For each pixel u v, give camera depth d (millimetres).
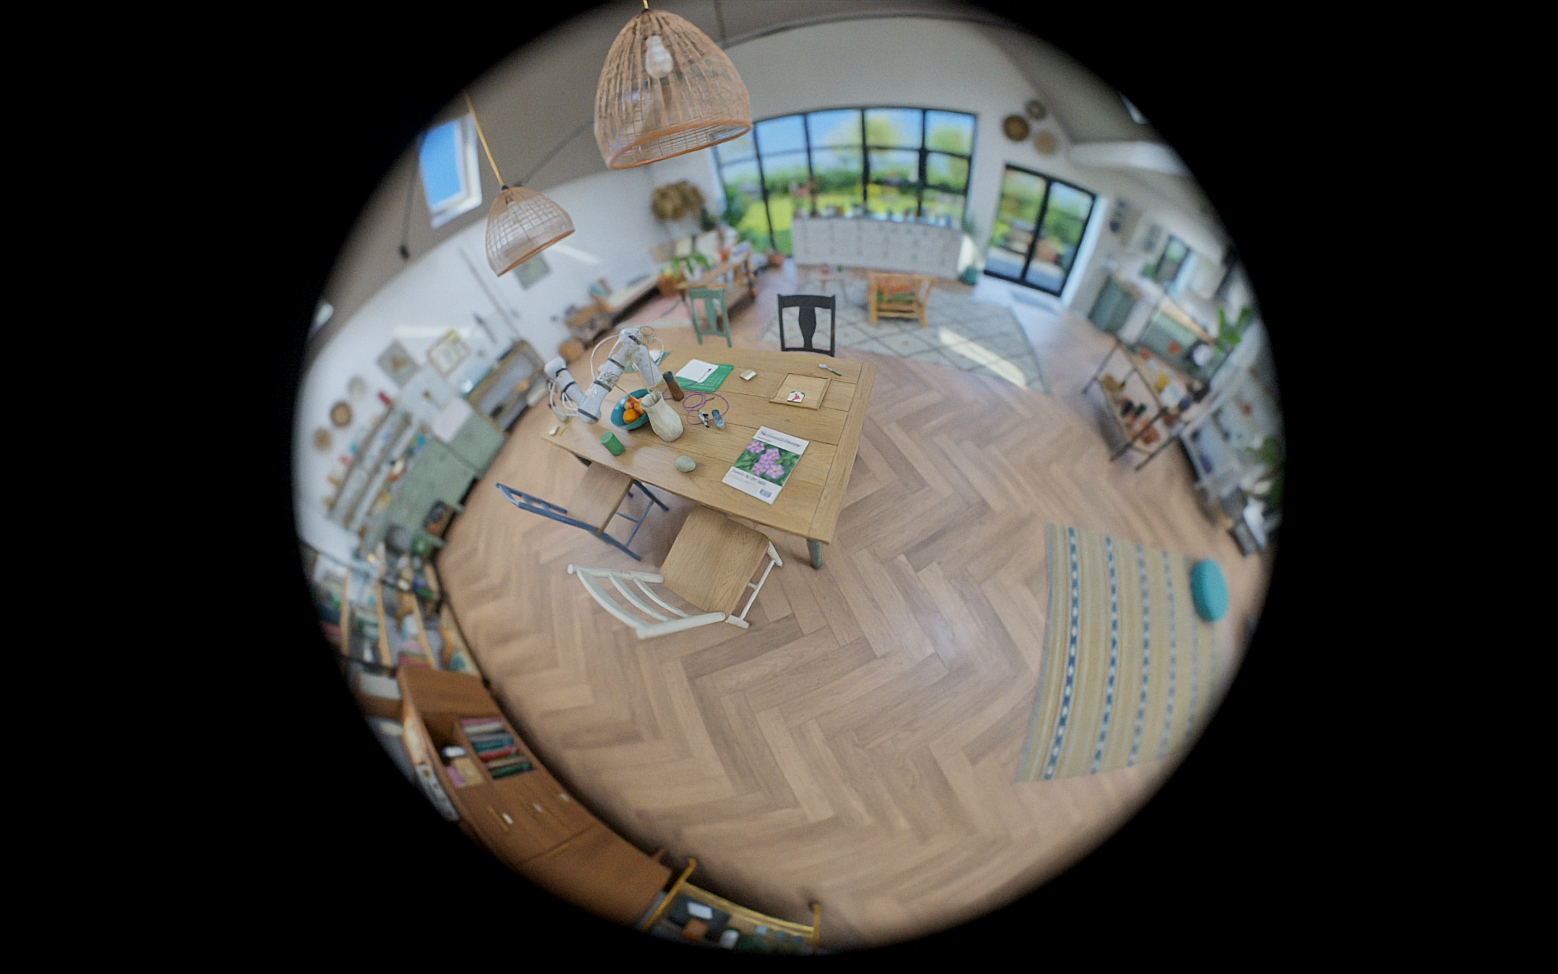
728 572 1061
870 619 1263
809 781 811
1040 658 933
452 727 446
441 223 993
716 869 470
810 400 1133
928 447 1811
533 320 2861
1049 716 726
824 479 918
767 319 3130
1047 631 1001
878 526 1548
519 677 1100
